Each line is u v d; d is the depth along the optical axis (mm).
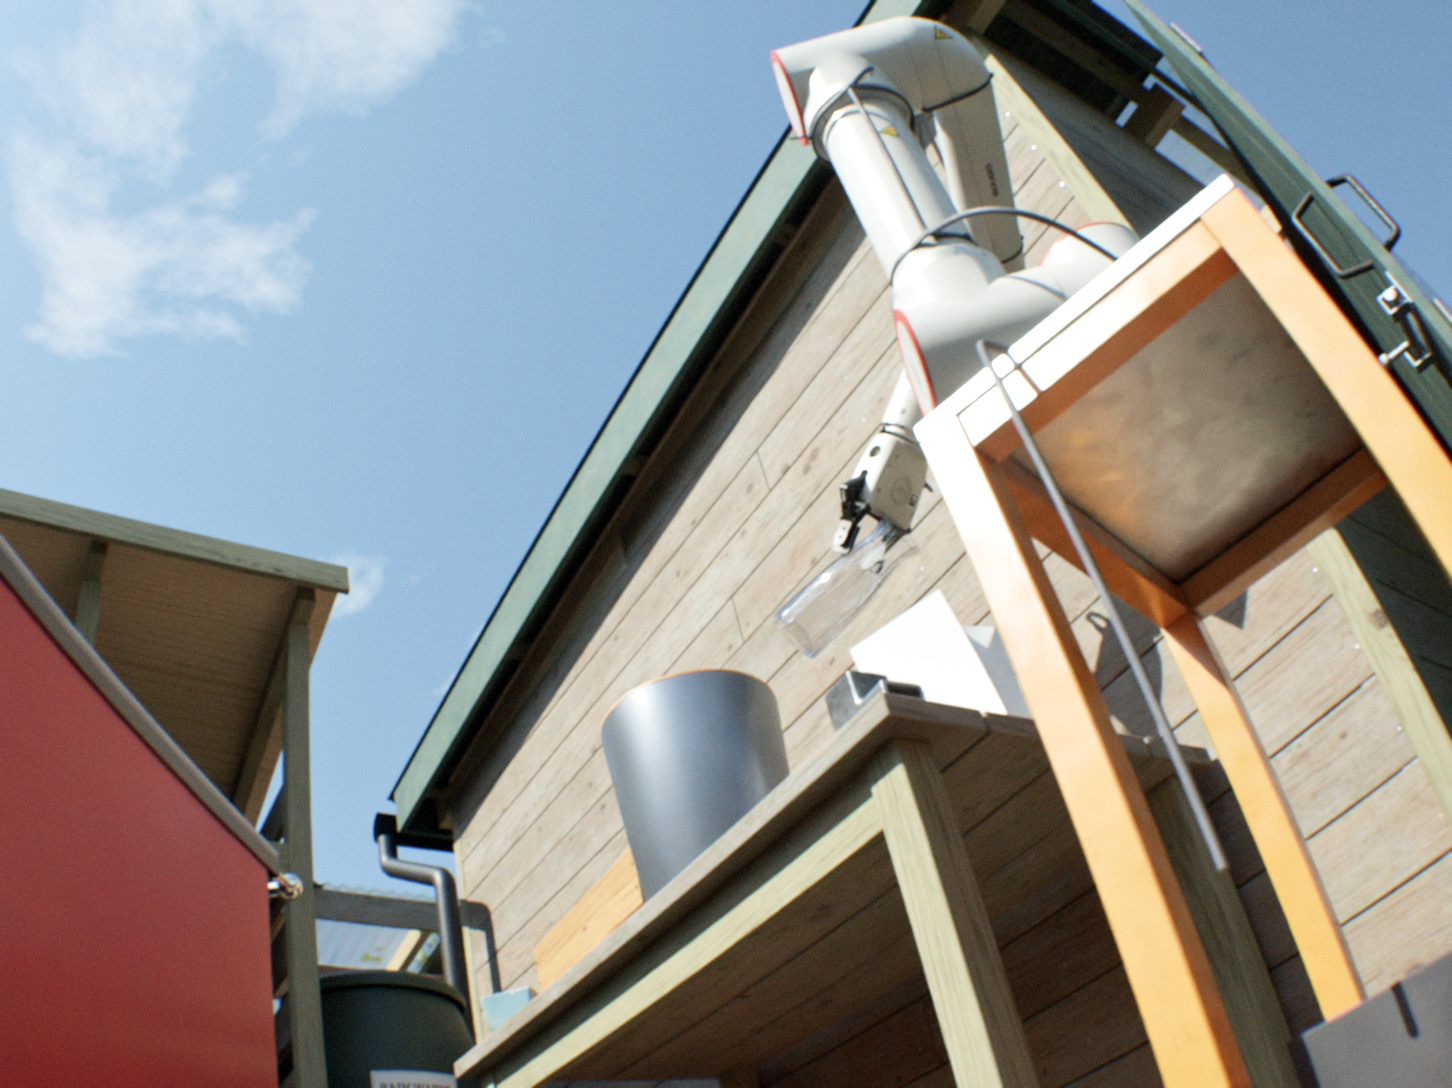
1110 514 979
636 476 2905
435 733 3411
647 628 2701
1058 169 1834
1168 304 753
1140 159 2202
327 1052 2280
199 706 2653
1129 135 2341
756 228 2410
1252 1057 1138
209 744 2732
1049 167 1857
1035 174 1885
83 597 2257
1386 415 595
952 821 1087
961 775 1220
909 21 1213
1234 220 715
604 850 2660
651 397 2653
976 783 1243
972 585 1839
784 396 2414
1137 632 1537
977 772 1223
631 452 2701
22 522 2147
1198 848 1287
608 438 2800
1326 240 1638
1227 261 730
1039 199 1867
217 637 2552
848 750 1128
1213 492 985
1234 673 1385
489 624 3206
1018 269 1416
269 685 2626
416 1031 2372
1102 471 932
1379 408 600
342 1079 2235
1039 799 1314
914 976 1748
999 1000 964
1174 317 763
